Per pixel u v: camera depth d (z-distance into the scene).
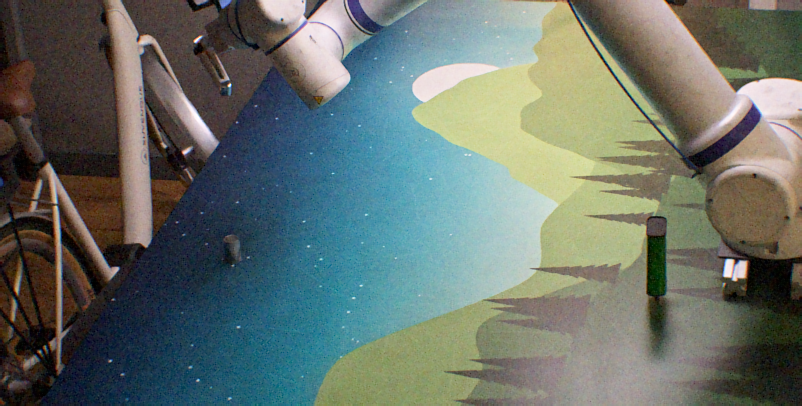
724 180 3.016
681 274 3.315
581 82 4.050
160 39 5.075
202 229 3.583
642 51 2.982
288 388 3.082
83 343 3.248
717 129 3.000
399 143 3.850
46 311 4.703
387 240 3.496
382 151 3.823
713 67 3.028
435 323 3.229
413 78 4.127
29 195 5.275
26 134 3.809
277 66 3.284
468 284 3.336
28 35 5.169
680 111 3.010
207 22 5.013
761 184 2.994
